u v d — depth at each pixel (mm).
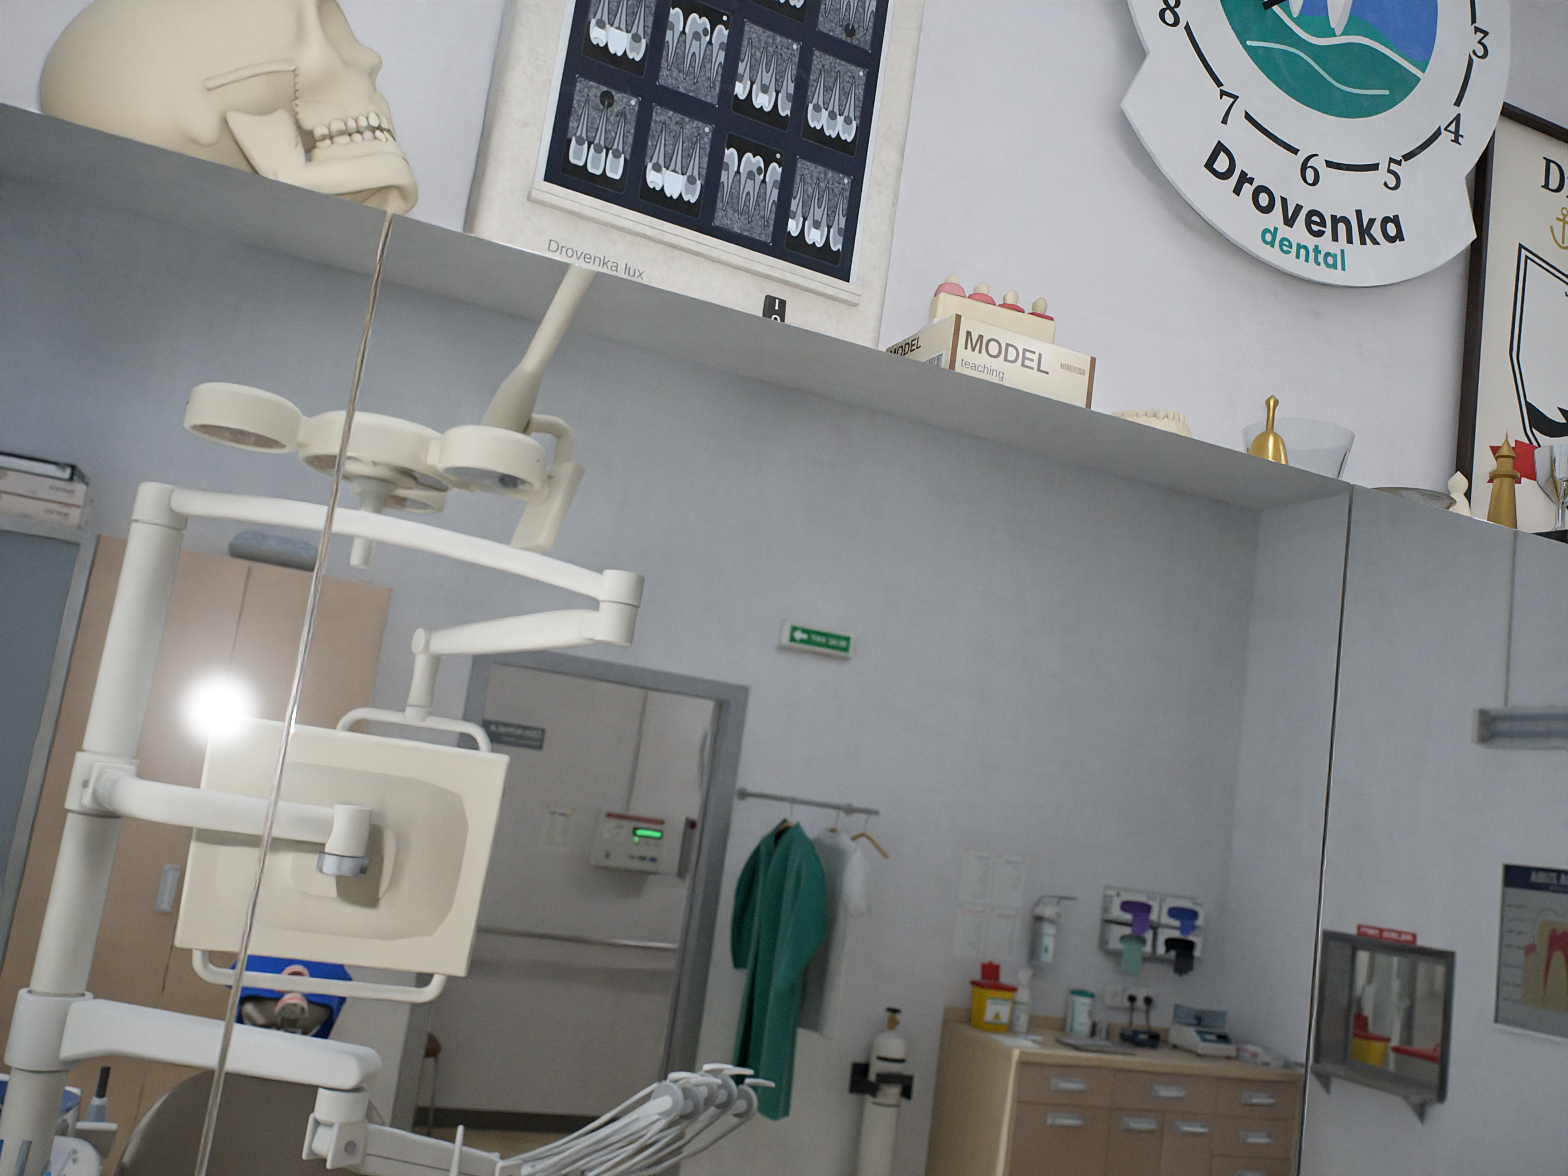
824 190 1005
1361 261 1332
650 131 948
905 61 1048
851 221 1013
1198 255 1294
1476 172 1429
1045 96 1245
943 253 1189
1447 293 1412
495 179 900
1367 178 1345
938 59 1206
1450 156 1390
